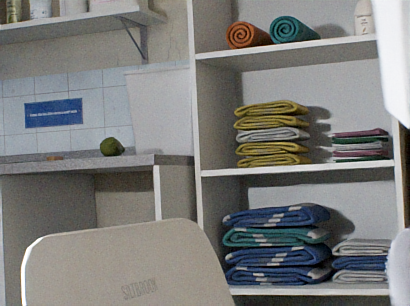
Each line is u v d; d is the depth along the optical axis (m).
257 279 2.444
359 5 2.408
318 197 2.685
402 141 2.283
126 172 2.958
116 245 0.991
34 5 2.942
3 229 2.454
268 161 2.476
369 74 2.629
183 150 2.629
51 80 3.080
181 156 2.418
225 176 2.648
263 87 2.761
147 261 1.043
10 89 3.147
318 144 2.687
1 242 2.450
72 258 0.898
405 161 2.319
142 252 1.039
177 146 2.636
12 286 2.480
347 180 2.650
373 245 2.361
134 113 2.686
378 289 2.242
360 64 2.640
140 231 1.053
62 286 0.863
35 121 3.099
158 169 2.261
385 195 2.604
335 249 2.397
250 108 2.494
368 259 2.367
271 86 2.750
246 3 2.788
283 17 2.384
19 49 3.137
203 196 2.451
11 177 2.509
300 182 2.708
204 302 1.136
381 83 2.614
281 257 2.431
